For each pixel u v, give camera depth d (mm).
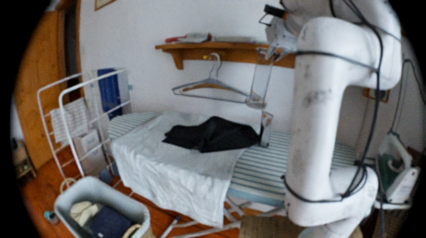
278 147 635
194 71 1006
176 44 795
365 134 751
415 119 564
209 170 521
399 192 305
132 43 1095
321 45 156
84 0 1125
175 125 759
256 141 629
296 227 447
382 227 182
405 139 631
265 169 530
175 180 512
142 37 1047
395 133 416
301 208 203
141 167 574
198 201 499
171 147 629
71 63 3559
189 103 1100
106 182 978
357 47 147
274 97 893
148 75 1141
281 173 511
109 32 1140
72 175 1626
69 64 3624
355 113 744
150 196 635
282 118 917
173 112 887
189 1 847
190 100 1089
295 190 209
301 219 209
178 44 792
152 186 590
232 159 569
